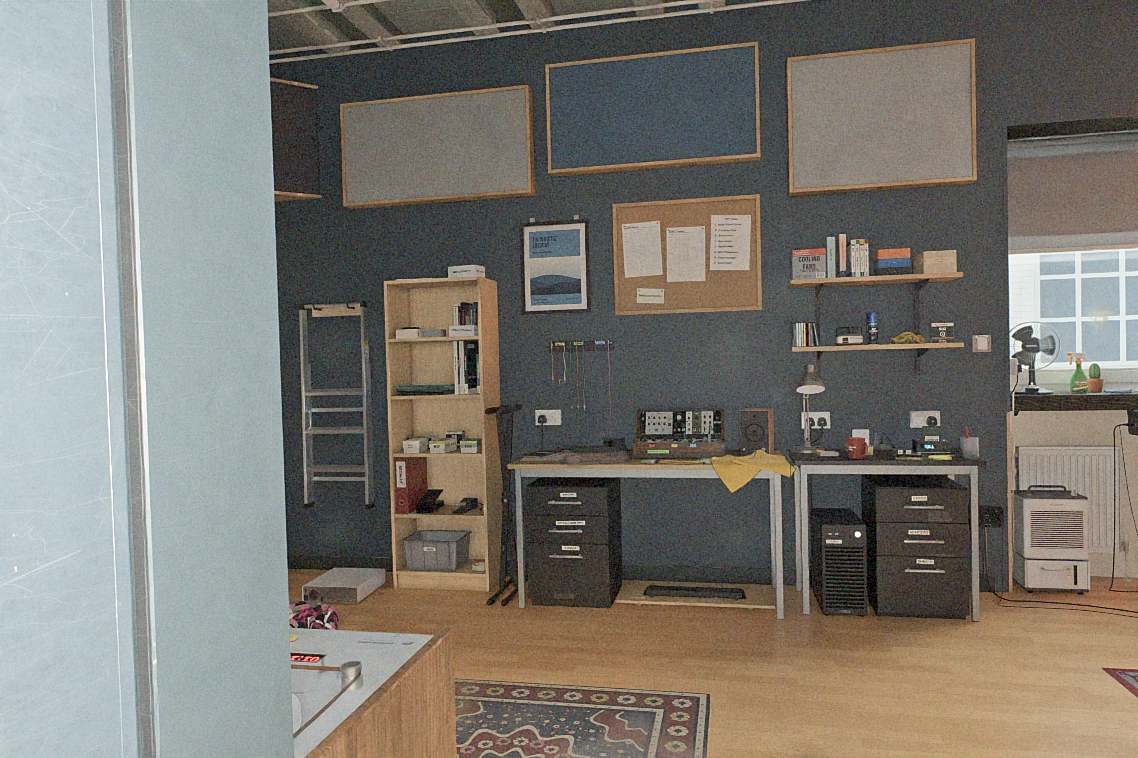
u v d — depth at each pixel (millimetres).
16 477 312
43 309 326
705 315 4236
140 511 450
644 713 2709
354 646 1199
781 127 4123
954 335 3976
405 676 1055
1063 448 4123
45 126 329
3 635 305
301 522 4785
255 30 564
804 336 3938
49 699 325
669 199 4257
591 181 4345
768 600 3824
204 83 507
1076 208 4108
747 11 4142
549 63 4374
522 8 4050
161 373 464
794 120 4018
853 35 4035
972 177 3846
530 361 4449
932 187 3977
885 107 3924
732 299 4192
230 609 522
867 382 4071
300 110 4625
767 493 4195
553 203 4394
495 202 4465
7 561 307
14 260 313
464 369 4268
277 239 4761
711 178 4207
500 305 4477
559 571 3877
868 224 4047
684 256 4238
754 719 2655
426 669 1125
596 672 3088
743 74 4064
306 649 1192
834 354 4102
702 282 4223
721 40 4174
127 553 368
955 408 3986
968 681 2913
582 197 4358
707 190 4213
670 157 4156
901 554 3585
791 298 4139
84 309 347
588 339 4375
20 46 318
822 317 4109
